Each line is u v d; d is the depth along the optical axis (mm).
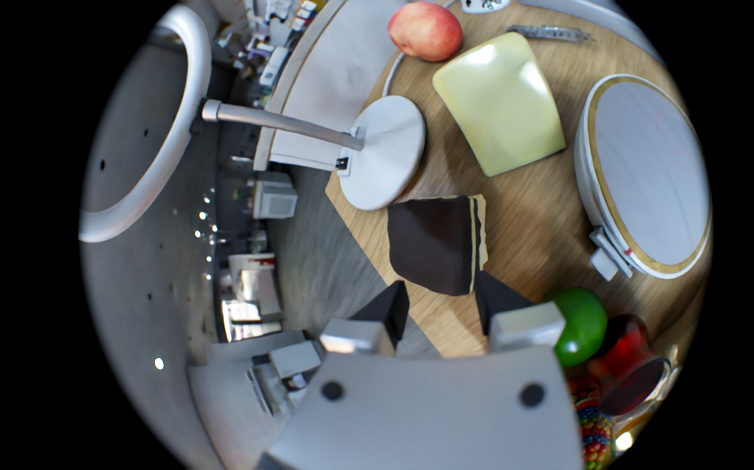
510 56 63
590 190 65
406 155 182
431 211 115
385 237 227
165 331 716
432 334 178
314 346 2331
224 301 4232
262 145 292
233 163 6137
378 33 243
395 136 189
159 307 752
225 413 787
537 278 111
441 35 106
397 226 141
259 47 365
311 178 2356
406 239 135
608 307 63
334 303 1890
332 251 1869
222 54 531
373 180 214
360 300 1533
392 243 148
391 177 196
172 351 691
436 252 115
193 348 1361
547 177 105
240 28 264
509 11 76
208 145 2920
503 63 69
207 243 4038
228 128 4030
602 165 51
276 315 3926
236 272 3924
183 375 666
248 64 1100
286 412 1410
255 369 1632
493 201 138
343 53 250
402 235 137
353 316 70
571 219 93
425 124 183
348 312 1687
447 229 108
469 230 107
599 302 53
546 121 82
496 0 71
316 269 2207
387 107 200
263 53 408
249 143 4663
